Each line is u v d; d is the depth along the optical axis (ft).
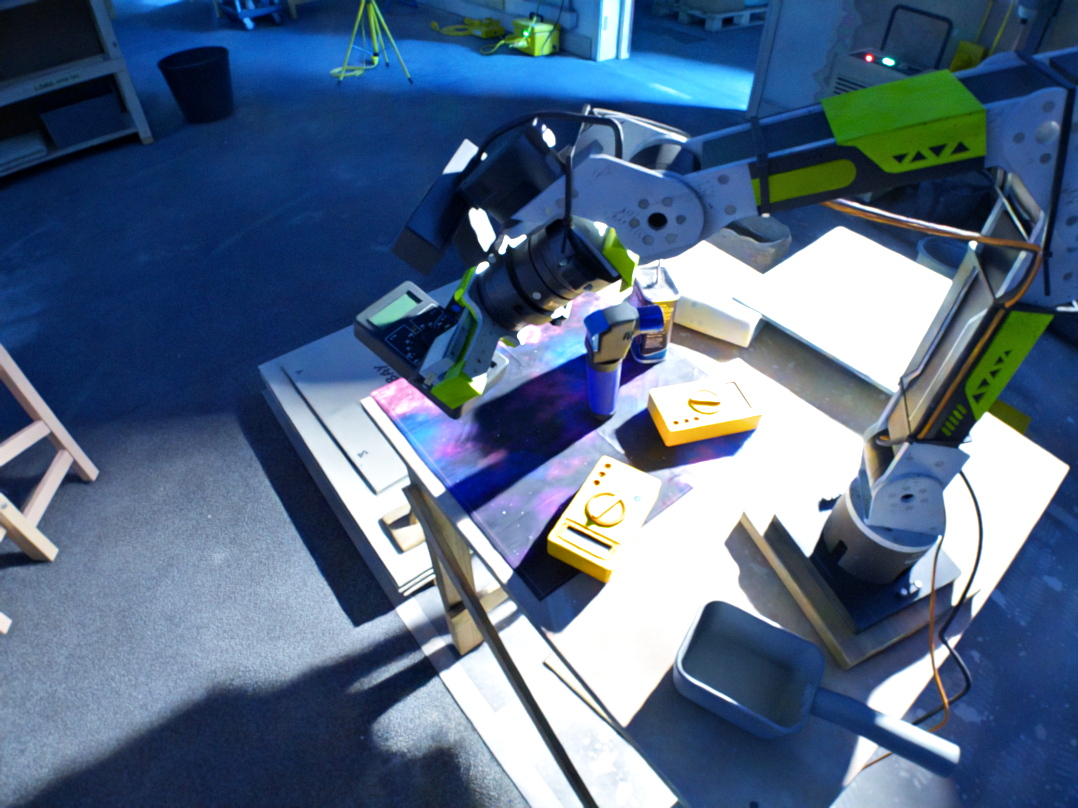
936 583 1.786
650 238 1.186
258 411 5.899
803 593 1.825
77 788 3.437
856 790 3.569
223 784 3.556
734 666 1.709
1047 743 3.677
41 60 9.771
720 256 3.280
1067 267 1.029
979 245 1.213
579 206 1.169
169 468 5.369
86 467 5.138
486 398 2.487
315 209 8.799
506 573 1.936
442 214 1.253
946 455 1.434
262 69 13.926
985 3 7.523
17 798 3.338
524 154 1.173
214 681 4.033
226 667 4.111
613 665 1.727
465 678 4.117
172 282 7.478
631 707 1.641
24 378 4.398
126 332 6.761
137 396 6.019
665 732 1.592
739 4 16.810
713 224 1.150
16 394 4.390
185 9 19.829
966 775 3.581
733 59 14.717
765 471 2.238
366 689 4.053
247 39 16.124
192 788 3.521
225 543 4.837
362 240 8.170
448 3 17.742
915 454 1.455
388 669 4.159
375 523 4.595
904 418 1.439
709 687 1.667
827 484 2.125
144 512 5.018
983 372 1.221
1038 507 2.110
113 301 7.196
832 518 1.867
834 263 3.031
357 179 9.496
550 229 1.289
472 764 3.728
